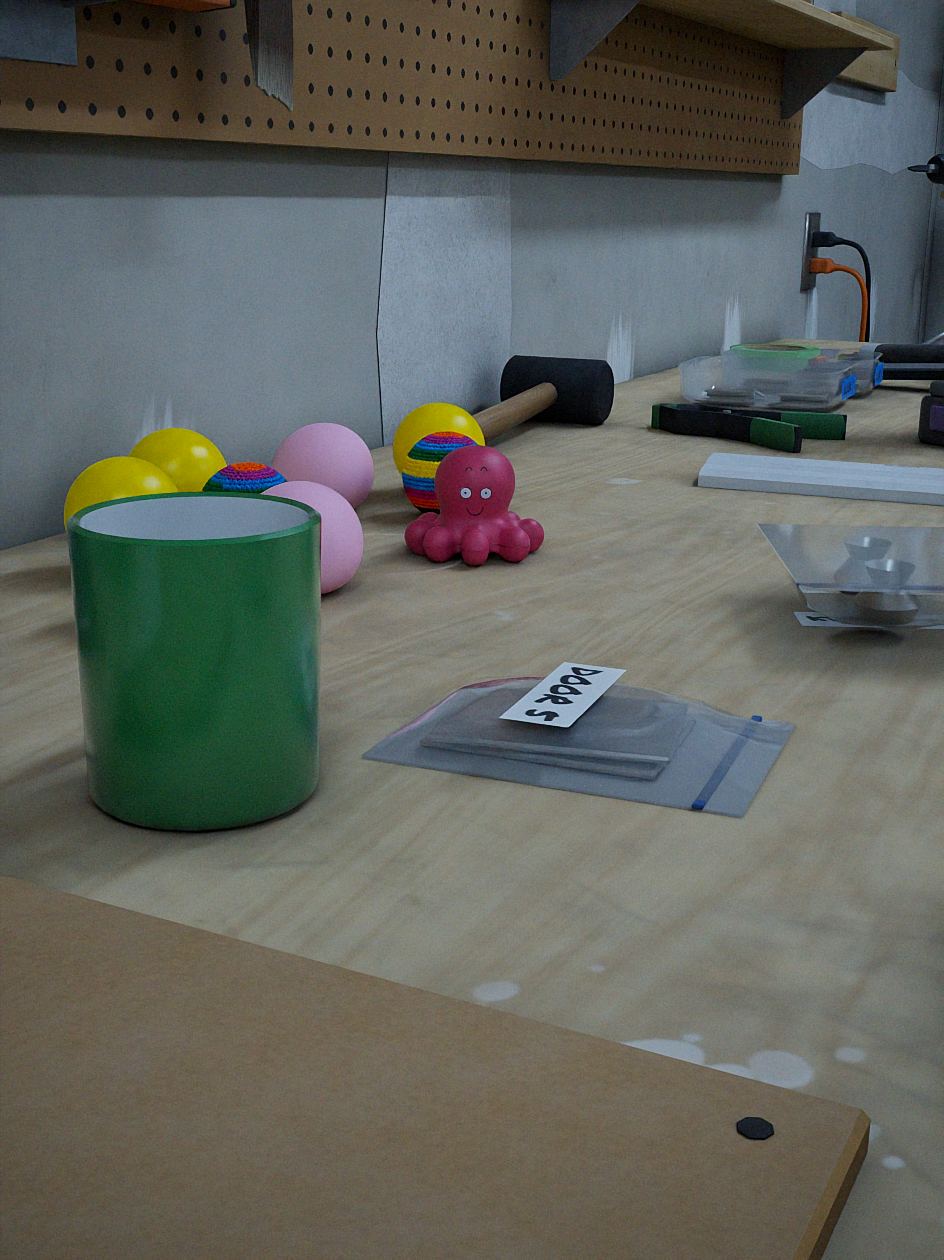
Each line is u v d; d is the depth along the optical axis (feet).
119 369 3.132
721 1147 1.024
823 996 1.297
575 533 3.061
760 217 6.862
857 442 4.244
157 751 1.575
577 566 2.789
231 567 1.527
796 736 1.923
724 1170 1.000
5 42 2.625
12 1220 0.943
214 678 1.554
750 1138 1.033
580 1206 0.963
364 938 1.389
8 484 2.893
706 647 2.298
